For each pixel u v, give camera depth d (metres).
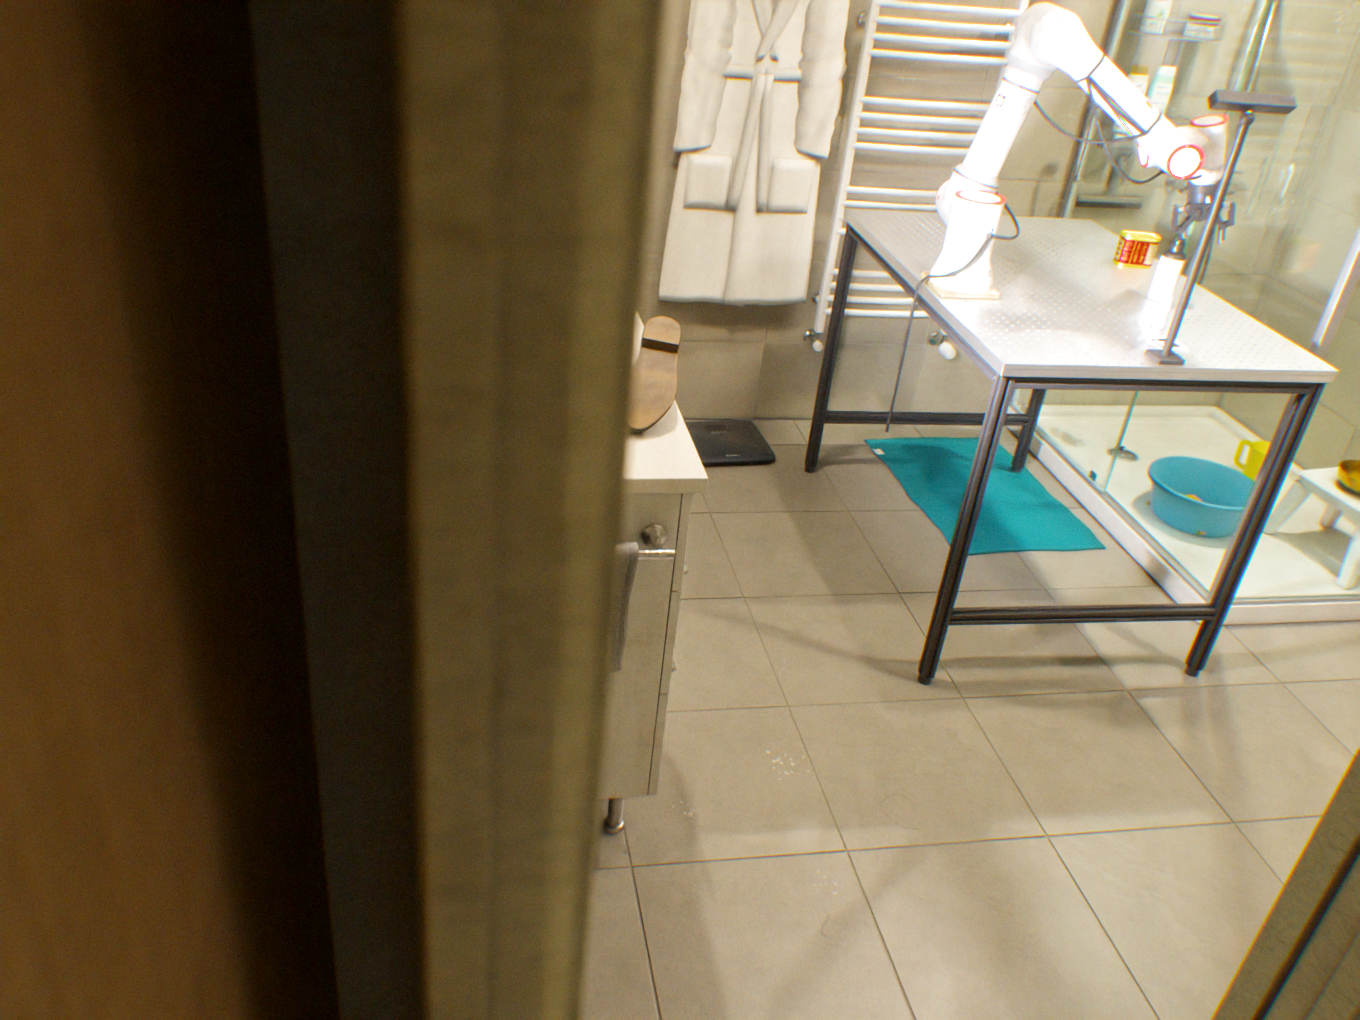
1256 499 2.660
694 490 1.835
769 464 3.739
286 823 0.564
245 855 0.447
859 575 3.194
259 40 0.490
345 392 0.582
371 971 0.817
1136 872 2.307
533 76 0.235
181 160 0.350
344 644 0.663
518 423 0.276
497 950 0.376
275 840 0.527
